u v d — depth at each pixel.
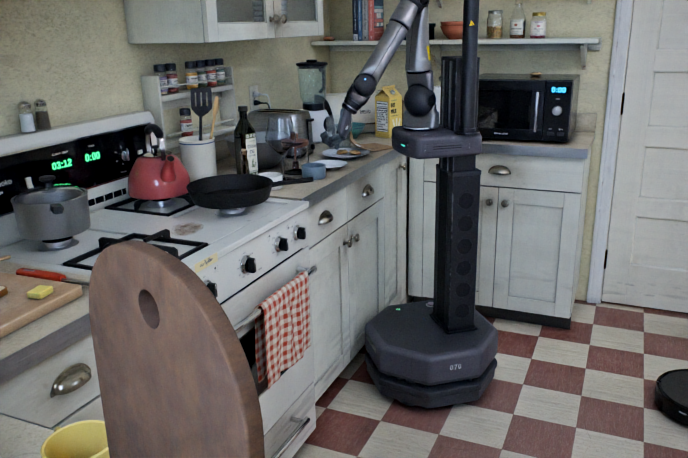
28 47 1.833
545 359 2.870
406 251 3.326
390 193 2.968
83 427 0.767
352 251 2.595
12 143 1.736
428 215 3.176
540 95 2.846
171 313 0.418
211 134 2.274
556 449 2.271
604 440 2.313
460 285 2.535
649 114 3.074
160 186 2.001
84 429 0.768
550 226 2.957
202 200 1.887
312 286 2.302
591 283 3.393
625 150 3.157
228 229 1.810
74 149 1.920
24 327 1.232
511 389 2.644
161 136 1.996
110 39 2.114
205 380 0.407
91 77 2.057
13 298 1.310
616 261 3.330
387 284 3.041
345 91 3.656
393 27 2.179
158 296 0.426
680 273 3.221
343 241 2.498
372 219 2.766
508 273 3.097
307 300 1.996
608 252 3.333
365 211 2.681
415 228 3.226
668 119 3.053
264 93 3.028
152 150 2.070
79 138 1.932
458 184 2.403
